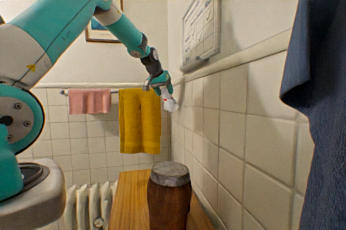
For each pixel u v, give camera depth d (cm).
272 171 26.9
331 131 13.7
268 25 26.7
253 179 31.4
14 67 21.4
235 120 36.5
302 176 22.0
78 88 96.3
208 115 50.0
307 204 17.4
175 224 39.6
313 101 17.9
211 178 49.5
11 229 18.5
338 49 13.3
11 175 19.7
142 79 103.2
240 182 35.5
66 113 96.3
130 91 93.5
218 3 40.4
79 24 31.5
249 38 31.1
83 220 83.5
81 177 101.5
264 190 28.8
